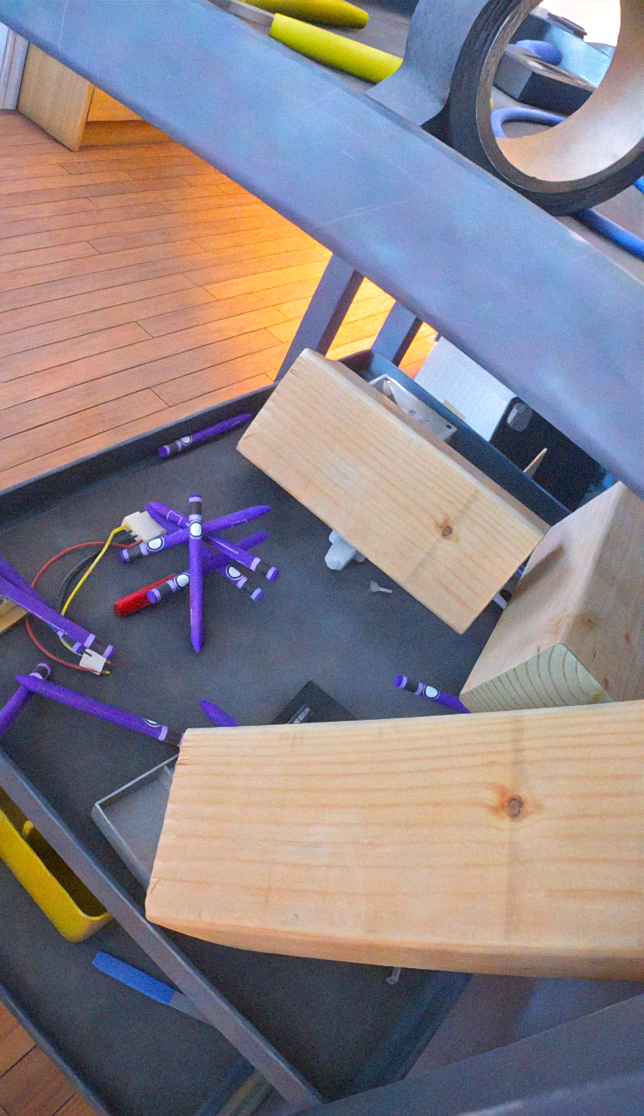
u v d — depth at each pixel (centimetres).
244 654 50.1
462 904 25.9
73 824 38.8
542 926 24.2
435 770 29.2
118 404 140.3
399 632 56.5
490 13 17.0
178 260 183.3
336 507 54.8
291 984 37.3
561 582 51.6
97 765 41.4
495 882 25.8
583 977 28.7
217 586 53.0
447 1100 21.5
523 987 41.7
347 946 28.2
